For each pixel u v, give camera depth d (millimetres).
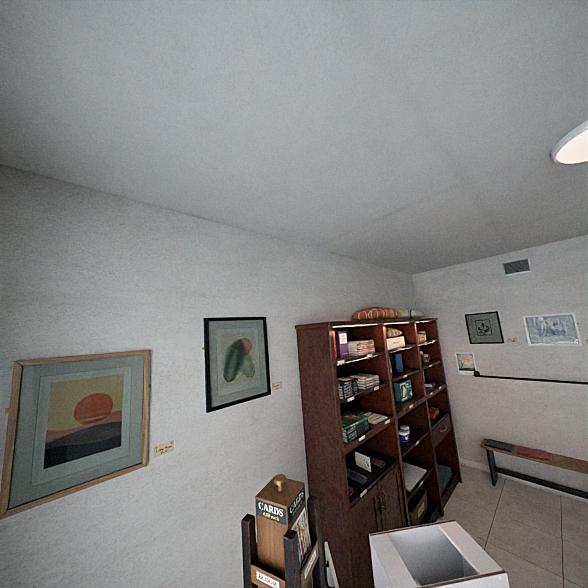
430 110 866
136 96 739
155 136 886
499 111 892
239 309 1581
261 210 1465
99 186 1136
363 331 2255
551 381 2427
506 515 2269
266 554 775
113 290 1140
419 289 3603
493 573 1007
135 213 1256
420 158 1113
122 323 1144
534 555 1871
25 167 986
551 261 2583
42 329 963
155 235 1305
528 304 2704
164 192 1219
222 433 1378
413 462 2476
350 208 1524
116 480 1041
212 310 1455
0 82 673
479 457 2982
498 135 1009
